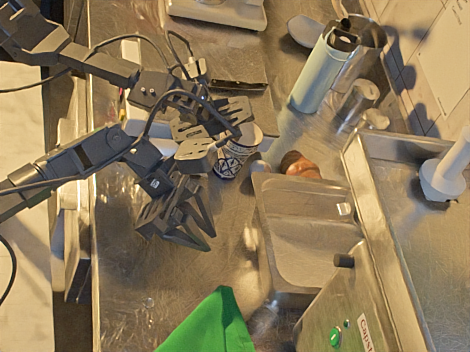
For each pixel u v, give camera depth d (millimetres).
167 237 1094
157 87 1301
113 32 1756
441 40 1694
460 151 1121
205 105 988
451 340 1005
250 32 1927
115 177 1481
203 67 1406
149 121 1027
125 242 1390
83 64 1323
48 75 2893
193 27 1865
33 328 1410
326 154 1723
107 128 1035
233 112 1416
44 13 3111
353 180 1129
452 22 1663
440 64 1687
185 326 1294
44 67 2913
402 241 1094
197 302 1357
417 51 1782
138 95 1300
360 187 1108
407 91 1803
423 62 1751
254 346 1337
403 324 970
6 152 1650
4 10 1337
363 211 1092
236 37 1895
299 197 1522
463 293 1067
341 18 1758
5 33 1301
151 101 1296
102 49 1706
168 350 1255
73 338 2015
